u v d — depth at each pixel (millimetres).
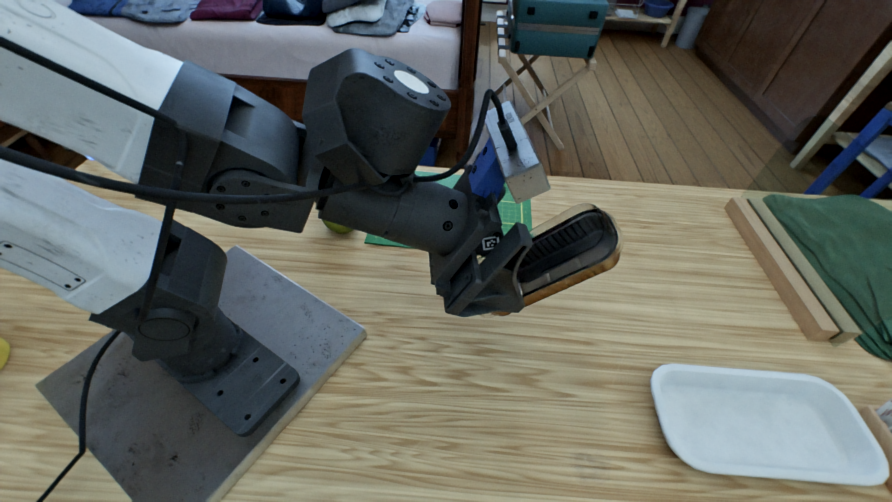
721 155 2111
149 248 274
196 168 203
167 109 183
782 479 351
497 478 342
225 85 228
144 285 260
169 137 186
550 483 341
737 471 327
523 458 354
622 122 2318
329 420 370
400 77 228
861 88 1718
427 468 345
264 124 235
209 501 309
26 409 365
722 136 2253
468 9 1304
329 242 529
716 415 386
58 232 229
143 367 380
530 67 2272
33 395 374
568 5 1542
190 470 321
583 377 410
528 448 360
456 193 301
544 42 1651
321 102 218
